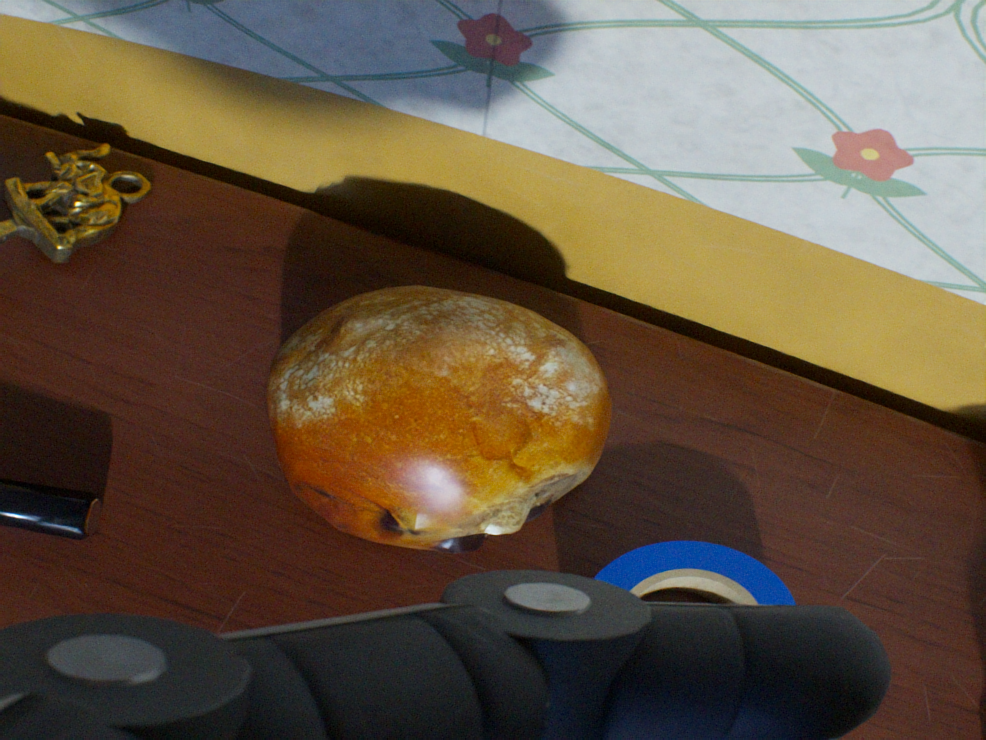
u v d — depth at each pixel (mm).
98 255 362
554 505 317
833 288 323
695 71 262
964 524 323
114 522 301
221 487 311
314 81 328
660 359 353
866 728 279
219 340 344
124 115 395
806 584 306
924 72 229
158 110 382
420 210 378
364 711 61
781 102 259
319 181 386
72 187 359
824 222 295
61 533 287
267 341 345
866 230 291
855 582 308
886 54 230
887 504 325
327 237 375
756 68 252
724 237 323
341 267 366
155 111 384
